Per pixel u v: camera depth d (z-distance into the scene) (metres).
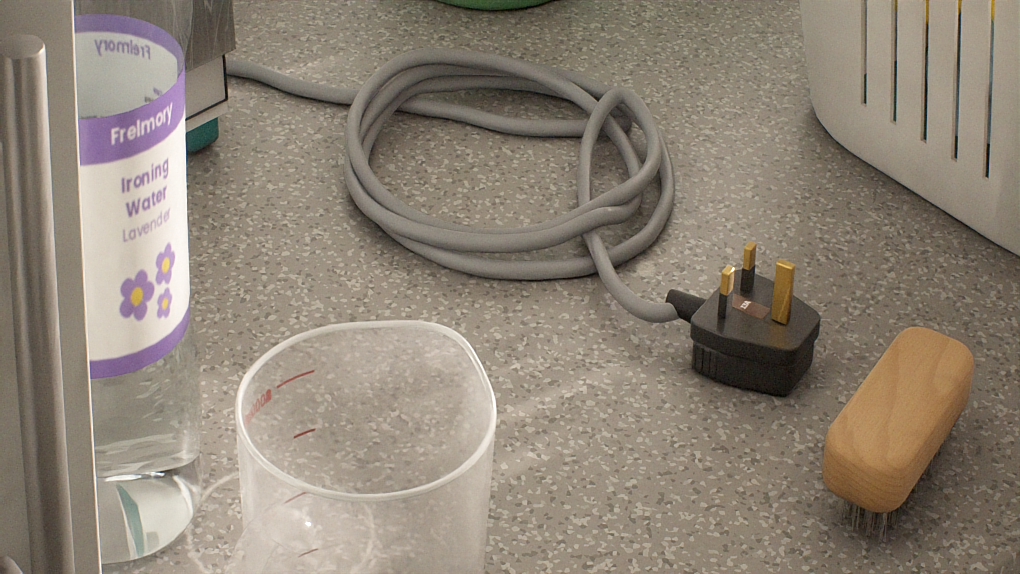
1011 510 0.852
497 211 1.016
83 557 0.615
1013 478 0.869
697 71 1.140
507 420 0.885
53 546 0.550
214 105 1.039
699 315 0.911
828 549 0.828
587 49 1.153
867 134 1.059
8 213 0.512
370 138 1.049
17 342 0.527
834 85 1.067
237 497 0.835
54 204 0.567
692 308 0.930
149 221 0.749
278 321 0.933
